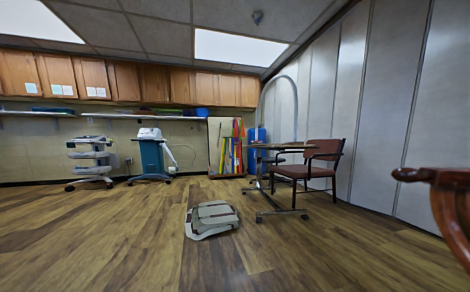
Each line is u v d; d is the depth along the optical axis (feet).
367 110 3.988
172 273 2.228
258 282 2.064
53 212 4.359
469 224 1.005
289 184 6.997
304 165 5.414
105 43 5.746
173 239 3.032
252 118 9.726
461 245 0.955
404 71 3.338
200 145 9.172
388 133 3.668
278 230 3.296
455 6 2.641
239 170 8.993
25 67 5.933
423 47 3.080
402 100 3.408
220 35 5.405
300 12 4.505
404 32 3.283
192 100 7.659
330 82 5.119
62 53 6.173
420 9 3.063
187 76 7.440
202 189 6.403
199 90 7.685
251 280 2.096
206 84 7.723
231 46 6.020
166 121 8.474
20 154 7.117
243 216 3.957
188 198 5.348
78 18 4.608
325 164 5.555
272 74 8.276
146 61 6.957
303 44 5.890
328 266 2.315
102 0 4.046
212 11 4.427
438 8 2.848
